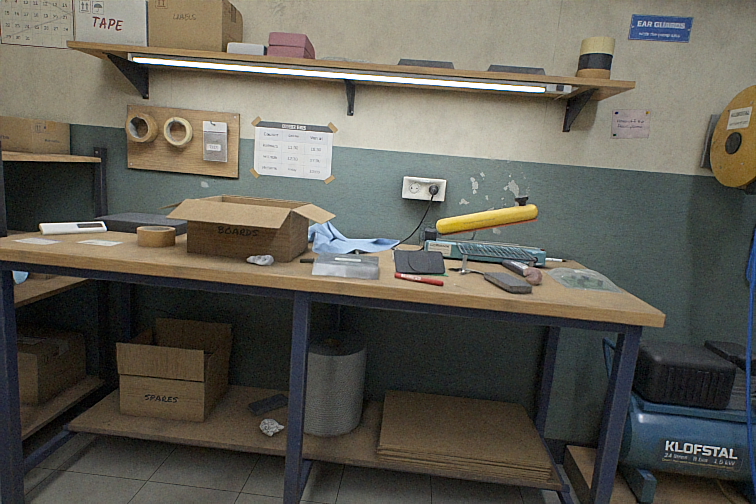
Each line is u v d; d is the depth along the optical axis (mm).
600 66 1509
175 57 1522
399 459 1538
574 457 1837
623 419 1223
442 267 1354
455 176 1785
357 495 1670
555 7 1657
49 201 1930
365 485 1725
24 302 1544
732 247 1751
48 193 1925
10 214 1953
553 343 1792
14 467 1405
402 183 1805
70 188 1914
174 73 1801
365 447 1613
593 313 1151
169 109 1814
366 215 1837
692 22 1630
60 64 1829
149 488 1623
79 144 1879
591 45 1511
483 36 1692
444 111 1747
